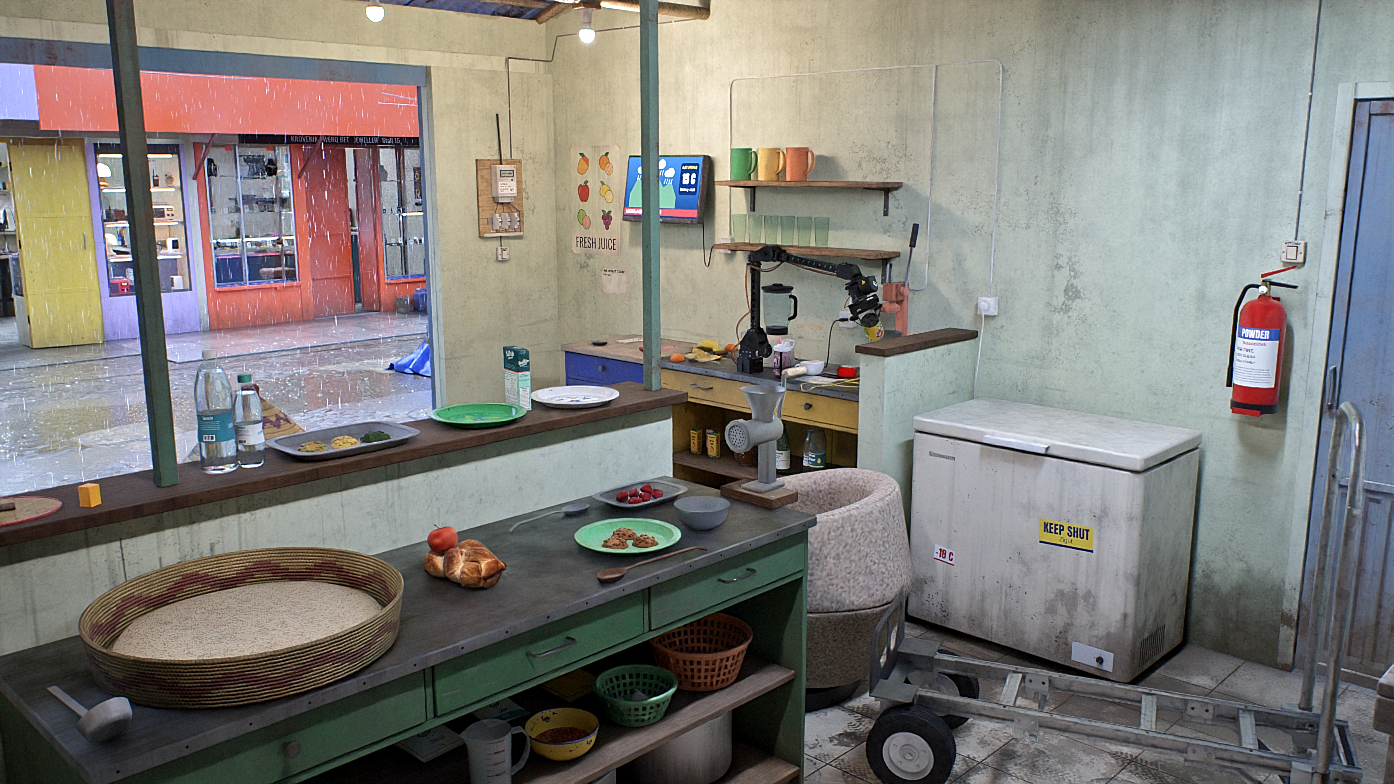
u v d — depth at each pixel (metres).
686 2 5.615
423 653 2.222
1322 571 3.114
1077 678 3.400
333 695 2.082
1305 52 3.739
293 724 2.049
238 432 2.579
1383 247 3.698
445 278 6.079
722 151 5.591
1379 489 3.792
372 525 2.783
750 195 5.490
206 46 5.060
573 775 2.647
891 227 4.966
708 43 5.553
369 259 14.094
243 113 11.831
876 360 4.320
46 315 11.315
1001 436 4.066
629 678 3.148
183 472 2.562
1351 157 3.705
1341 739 3.046
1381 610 3.865
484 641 2.319
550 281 6.597
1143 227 4.195
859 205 5.067
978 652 4.230
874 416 4.365
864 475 4.003
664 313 6.045
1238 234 3.966
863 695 3.889
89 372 10.118
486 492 3.021
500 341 6.398
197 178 12.286
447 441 2.850
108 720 1.849
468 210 6.124
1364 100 8.454
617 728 2.868
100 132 11.537
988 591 4.202
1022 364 4.620
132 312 12.004
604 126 6.162
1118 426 4.137
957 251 4.754
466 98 6.019
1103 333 4.361
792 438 5.505
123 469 6.880
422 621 2.379
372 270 14.095
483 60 6.109
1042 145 4.424
